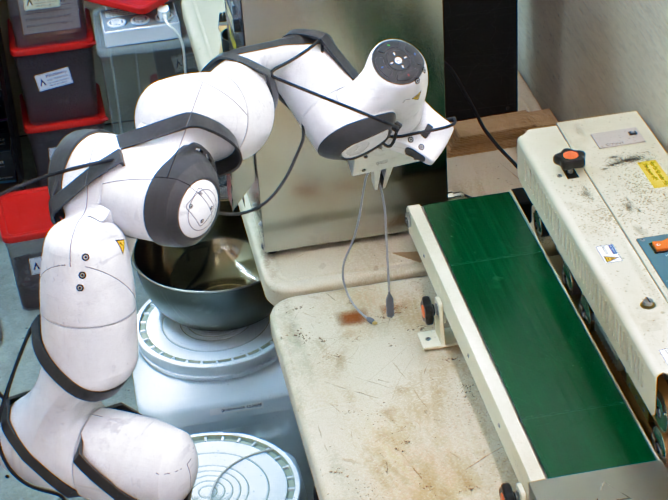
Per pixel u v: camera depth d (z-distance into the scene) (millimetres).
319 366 2866
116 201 2098
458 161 3370
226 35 3678
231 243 3832
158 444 2154
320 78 2416
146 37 4629
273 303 3084
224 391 3591
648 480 2420
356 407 2773
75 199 2129
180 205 2070
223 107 2173
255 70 2283
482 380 2644
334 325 2956
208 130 2137
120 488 2158
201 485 3272
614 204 2717
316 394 2806
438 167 3100
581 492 2407
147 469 2145
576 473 2441
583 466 2452
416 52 2412
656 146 2852
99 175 2102
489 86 3402
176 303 3562
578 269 2670
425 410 2758
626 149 2849
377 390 2806
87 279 2074
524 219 2982
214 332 3663
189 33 3916
